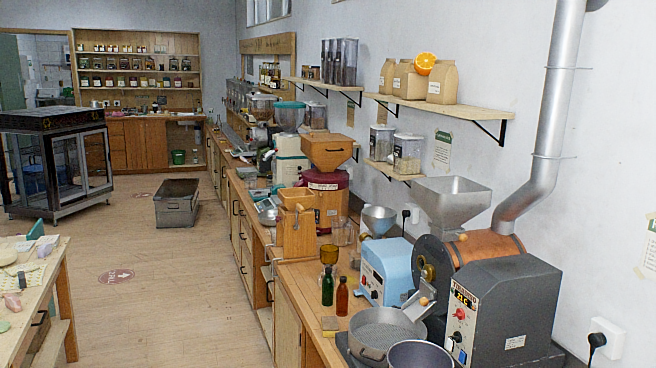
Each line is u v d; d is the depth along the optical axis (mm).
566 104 1320
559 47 1284
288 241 2250
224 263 4155
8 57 7133
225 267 4077
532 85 1530
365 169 2885
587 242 1364
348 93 3076
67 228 4864
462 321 1333
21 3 6485
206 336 3071
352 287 2046
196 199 5355
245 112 5412
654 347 1190
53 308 3010
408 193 2379
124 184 6542
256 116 3763
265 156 3184
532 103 1535
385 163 2410
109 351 2889
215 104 7718
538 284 1308
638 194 1205
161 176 7023
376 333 1621
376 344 1558
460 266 1430
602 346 1297
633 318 1240
